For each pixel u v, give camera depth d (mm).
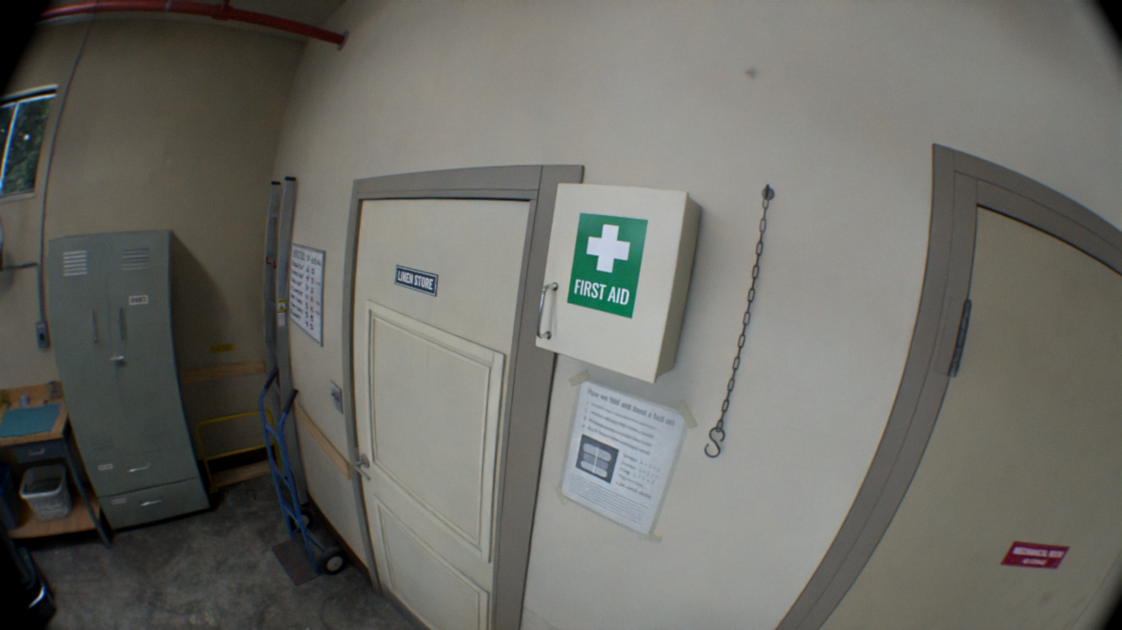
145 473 1153
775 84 503
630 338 585
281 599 1284
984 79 275
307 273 1546
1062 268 234
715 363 612
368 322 1211
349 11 1392
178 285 1606
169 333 1328
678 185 620
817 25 437
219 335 1939
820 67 454
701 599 640
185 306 1677
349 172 1270
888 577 423
